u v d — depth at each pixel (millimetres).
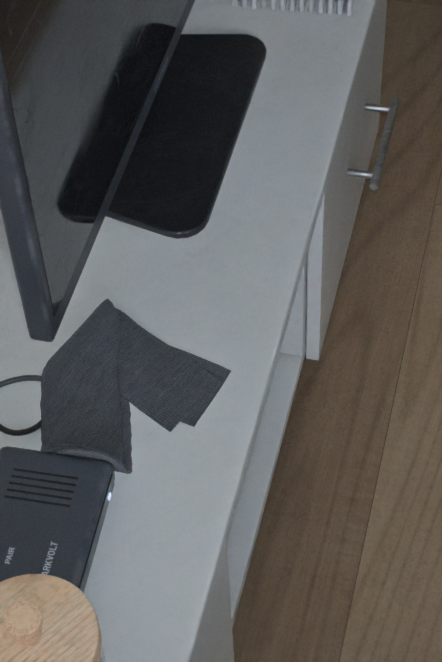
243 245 1378
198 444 1225
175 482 1201
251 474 1657
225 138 1465
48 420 1239
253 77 1526
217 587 1255
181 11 1476
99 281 1354
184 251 1376
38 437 1237
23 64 1031
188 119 1486
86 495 1157
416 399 1816
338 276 1849
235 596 1553
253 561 1669
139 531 1170
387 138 1769
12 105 1023
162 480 1202
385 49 2276
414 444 1770
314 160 1452
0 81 994
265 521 1705
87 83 1194
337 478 1741
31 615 956
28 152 1075
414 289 1938
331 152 1460
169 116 1490
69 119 1161
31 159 1084
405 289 1939
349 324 1902
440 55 2261
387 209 2040
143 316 1323
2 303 1340
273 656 1588
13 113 1028
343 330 1895
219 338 1302
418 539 1680
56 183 1156
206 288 1343
